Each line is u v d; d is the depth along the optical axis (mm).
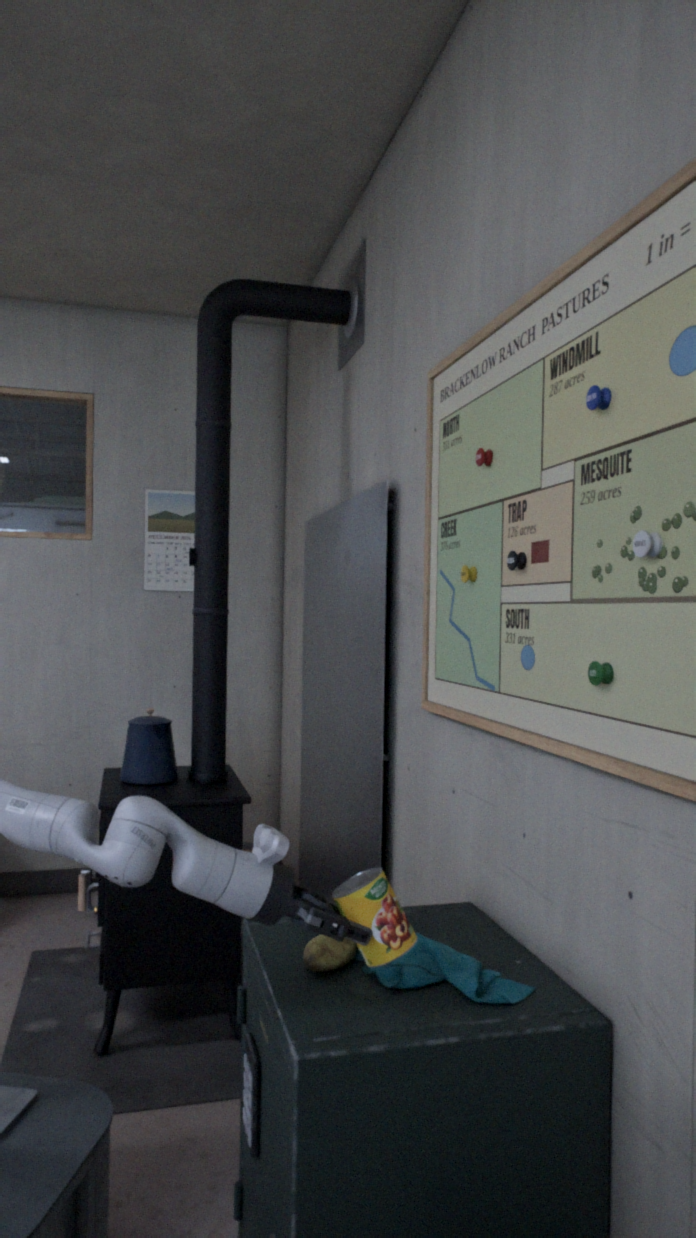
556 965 1293
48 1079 1546
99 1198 1388
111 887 2189
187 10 1726
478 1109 1092
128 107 2059
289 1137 1055
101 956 2201
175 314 3480
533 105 1409
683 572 986
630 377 1096
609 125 1183
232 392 3558
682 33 1030
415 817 1930
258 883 1025
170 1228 1587
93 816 1026
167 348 3490
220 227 2686
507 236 1498
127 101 2035
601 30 1208
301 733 3046
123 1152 1804
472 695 1583
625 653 1098
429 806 1842
